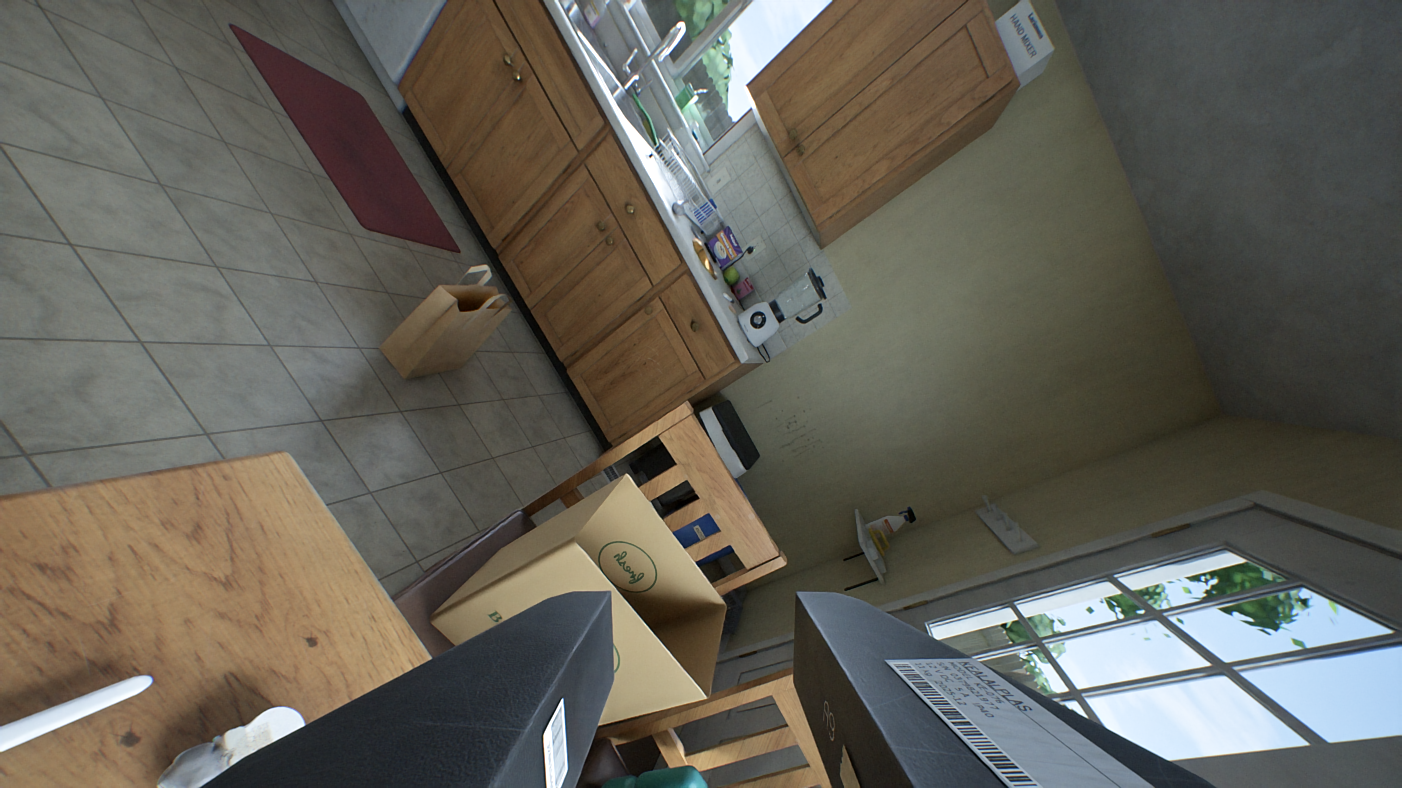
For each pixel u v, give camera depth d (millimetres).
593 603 98
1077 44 1566
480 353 1746
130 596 277
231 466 348
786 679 769
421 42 1798
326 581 368
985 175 1778
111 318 873
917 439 2169
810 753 787
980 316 1929
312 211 1376
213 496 331
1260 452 1452
